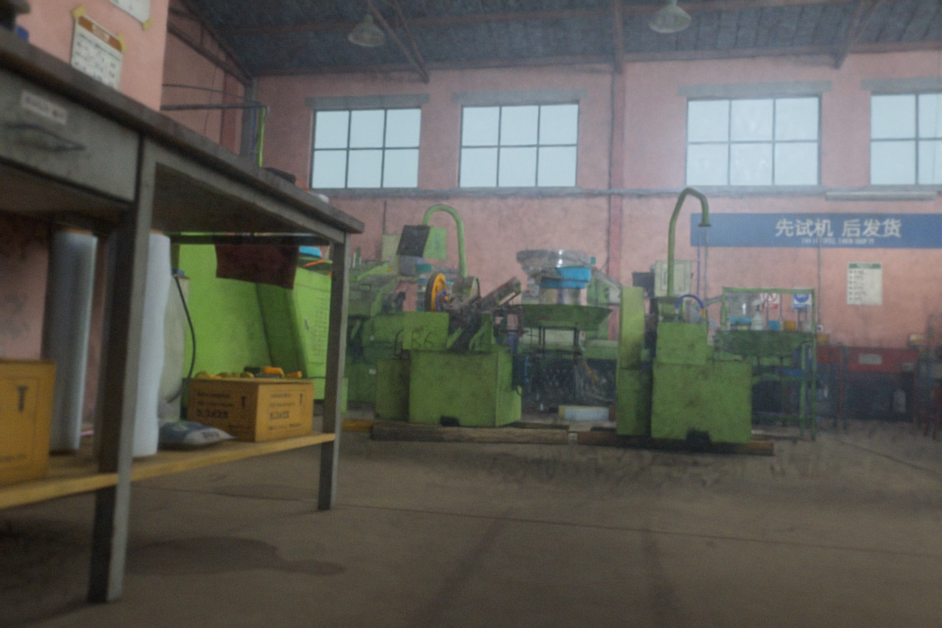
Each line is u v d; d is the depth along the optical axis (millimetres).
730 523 2338
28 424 1226
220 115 11815
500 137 11762
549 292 5491
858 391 10306
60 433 1540
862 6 9647
